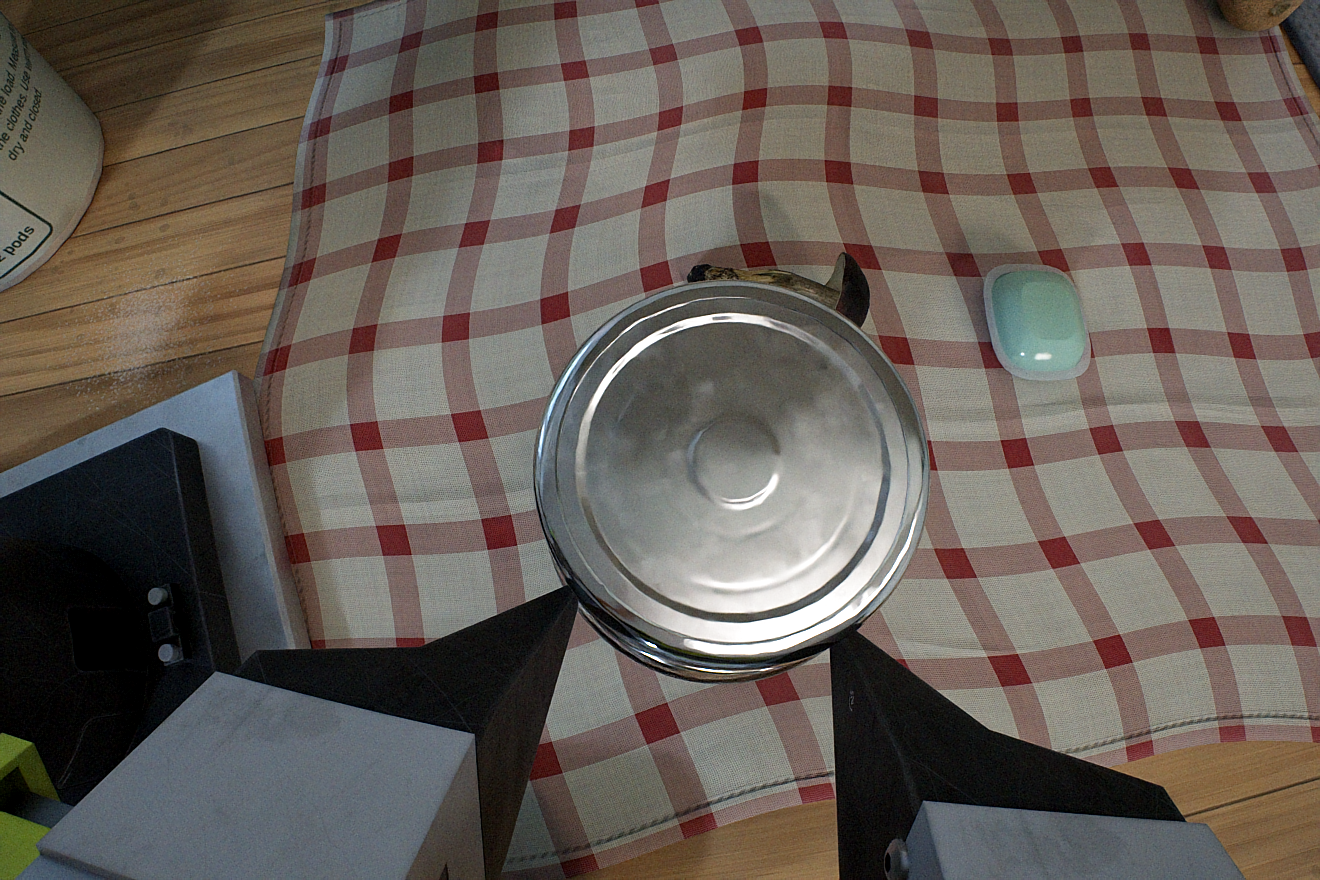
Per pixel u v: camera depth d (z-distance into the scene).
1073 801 0.075
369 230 0.267
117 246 0.274
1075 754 0.205
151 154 0.287
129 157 0.287
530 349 0.250
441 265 0.261
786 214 0.261
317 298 0.259
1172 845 0.066
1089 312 0.246
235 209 0.275
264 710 0.074
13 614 0.153
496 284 0.258
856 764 0.100
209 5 0.312
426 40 0.294
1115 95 0.274
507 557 0.231
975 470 0.232
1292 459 0.228
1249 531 0.222
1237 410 0.234
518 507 0.235
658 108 0.277
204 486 0.225
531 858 0.204
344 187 0.273
